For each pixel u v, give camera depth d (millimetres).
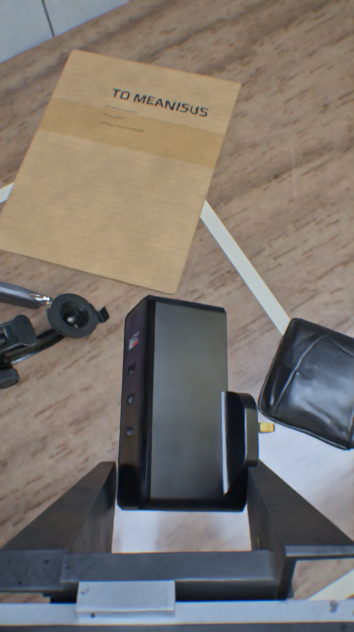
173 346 228
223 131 618
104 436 523
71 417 531
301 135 616
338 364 512
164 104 634
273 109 629
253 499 199
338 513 491
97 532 181
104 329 557
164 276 567
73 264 576
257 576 126
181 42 666
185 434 218
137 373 228
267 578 126
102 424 527
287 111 627
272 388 518
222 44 662
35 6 759
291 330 534
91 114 635
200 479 214
